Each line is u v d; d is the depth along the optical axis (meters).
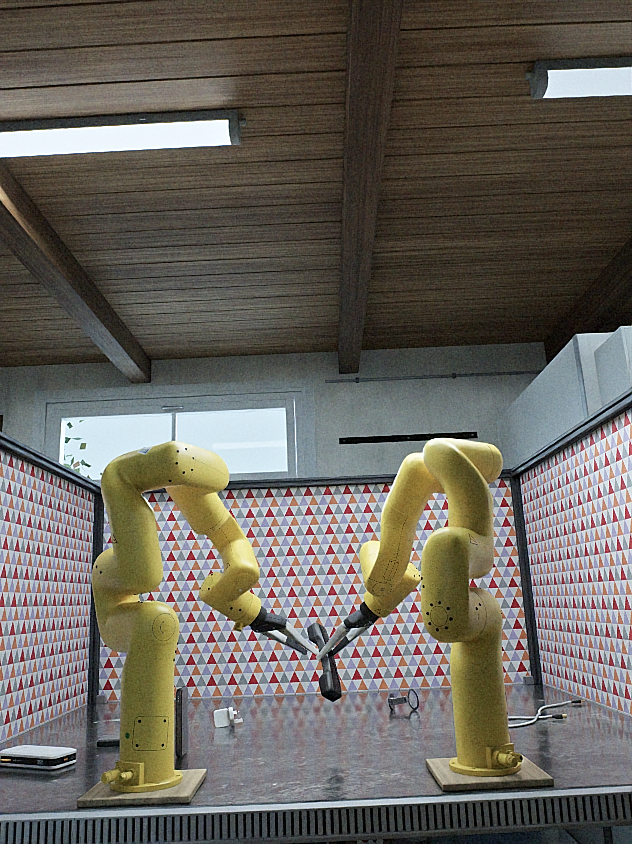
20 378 4.320
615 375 2.586
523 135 2.340
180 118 2.150
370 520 2.509
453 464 1.289
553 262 3.265
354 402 4.238
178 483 1.293
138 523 1.254
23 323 3.695
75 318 3.299
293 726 1.764
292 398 4.268
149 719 1.188
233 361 4.320
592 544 1.878
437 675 2.376
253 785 1.208
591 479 1.868
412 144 2.365
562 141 2.379
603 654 1.830
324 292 3.485
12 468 1.823
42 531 2.007
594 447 1.840
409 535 1.489
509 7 1.818
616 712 1.744
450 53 1.969
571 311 3.816
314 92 2.101
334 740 1.566
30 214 2.566
